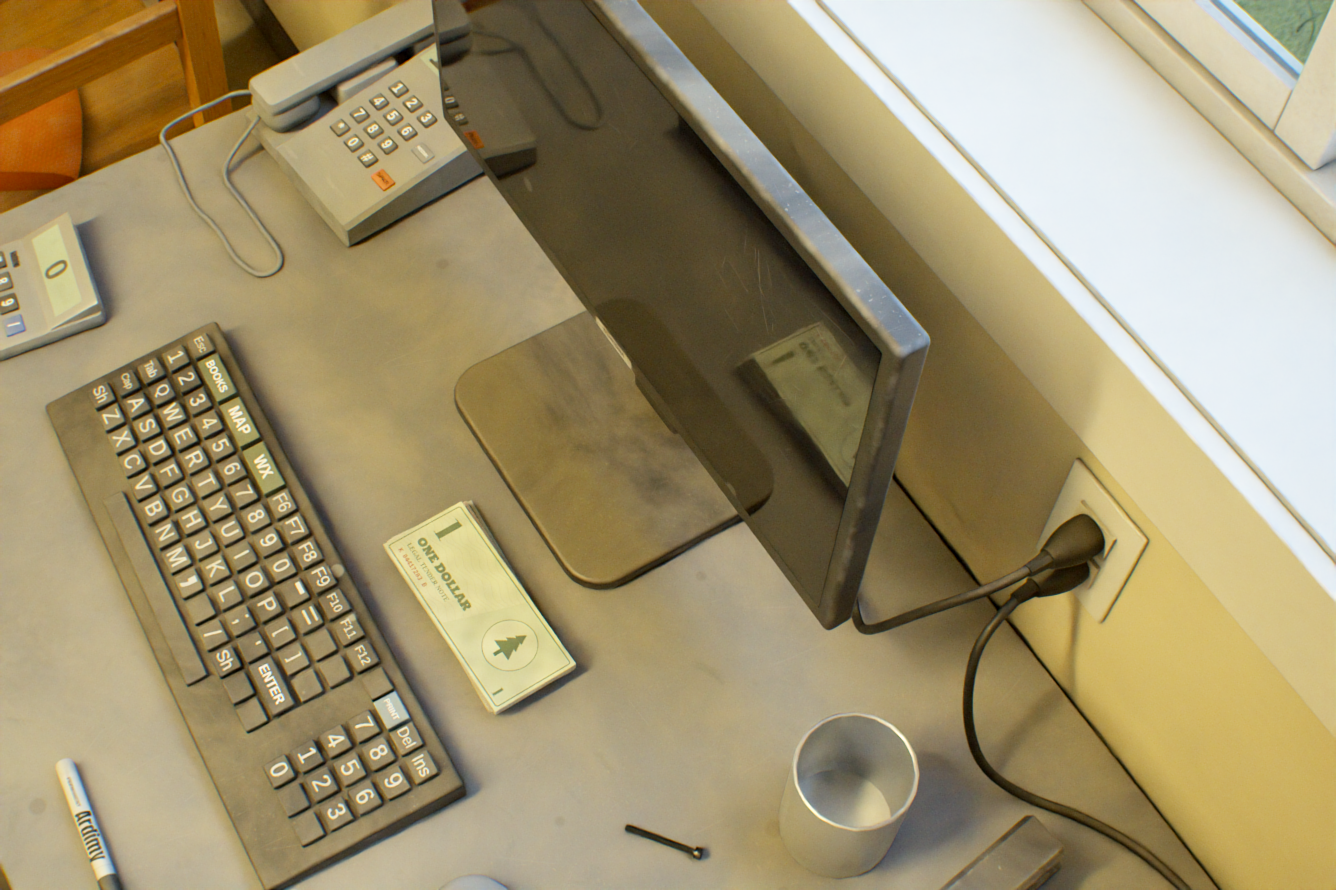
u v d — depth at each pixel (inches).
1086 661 44.72
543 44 40.35
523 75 42.59
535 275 53.55
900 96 39.74
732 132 34.44
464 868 43.02
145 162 55.67
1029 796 44.19
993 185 38.32
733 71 47.35
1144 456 36.66
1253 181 38.51
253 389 50.84
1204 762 41.48
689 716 45.57
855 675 46.39
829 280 32.68
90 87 72.91
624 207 40.57
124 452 48.67
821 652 46.74
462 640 45.79
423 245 54.06
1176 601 39.38
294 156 54.37
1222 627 38.09
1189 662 40.05
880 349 32.10
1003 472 44.15
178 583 46.26
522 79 42.79
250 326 52.11
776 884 43.08
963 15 41.11
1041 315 37.82
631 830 43.60
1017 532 44.95
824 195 45.98
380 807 43.05
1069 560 40.31
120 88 72.91
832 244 32.92
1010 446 43.19
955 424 45.32
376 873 42.85
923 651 46.85
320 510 48.64
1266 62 37.38
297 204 54.85
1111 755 45.30
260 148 56.14
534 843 43.47
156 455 48.40
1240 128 38.68
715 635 46.92
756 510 42.06
